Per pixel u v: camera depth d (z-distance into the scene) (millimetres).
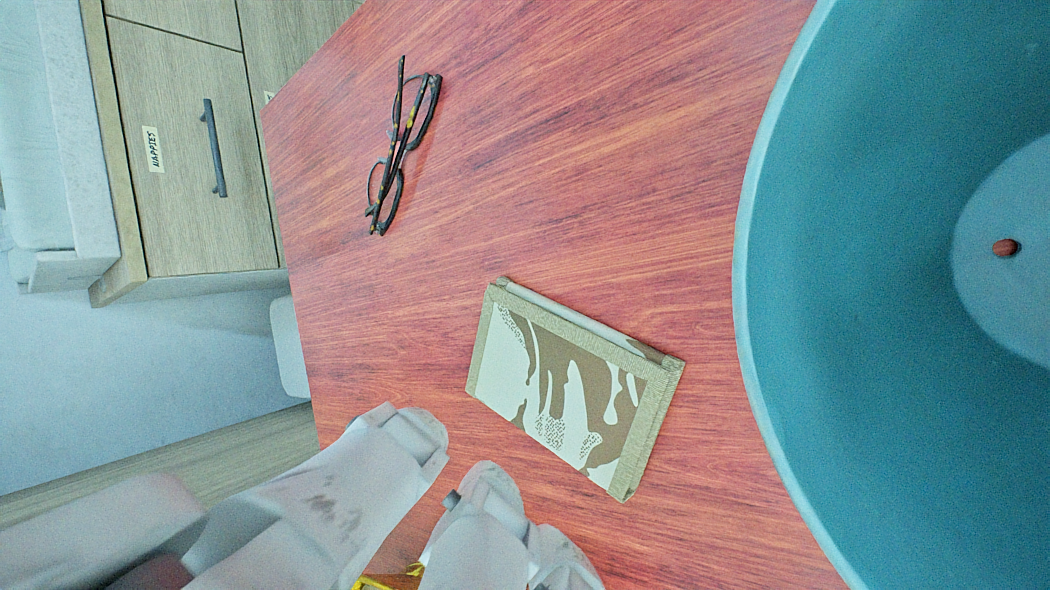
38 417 876
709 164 199
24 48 598
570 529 277
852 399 119
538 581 75
